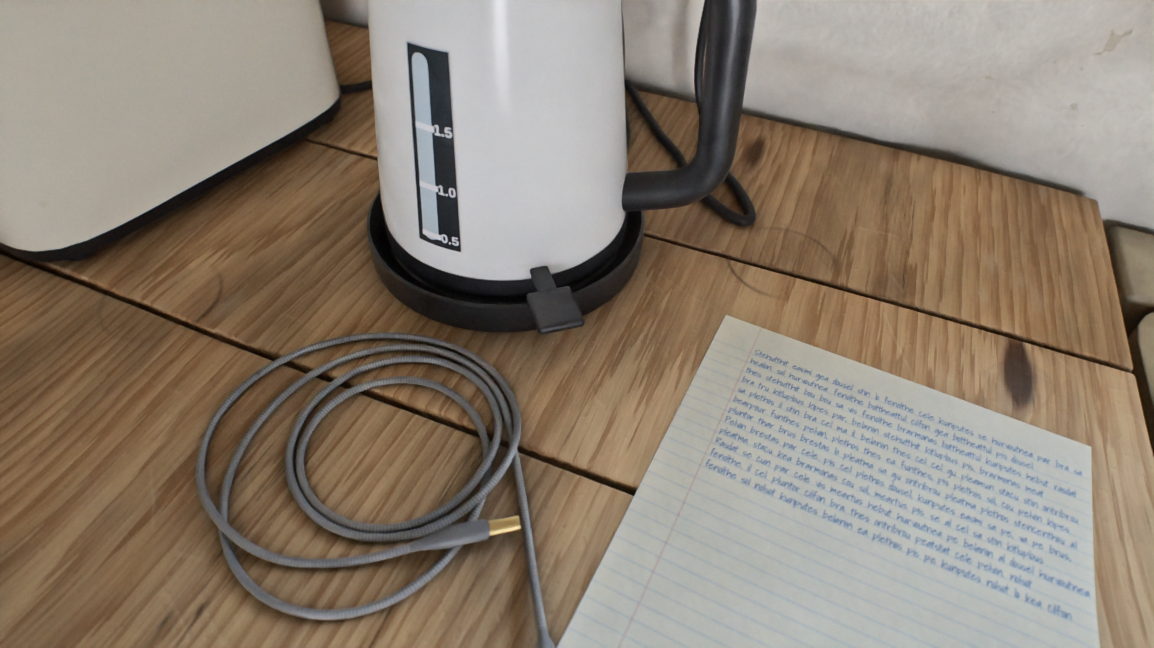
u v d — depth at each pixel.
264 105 0.507
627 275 0.448
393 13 0.329
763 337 0.425
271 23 0.485
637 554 0.325
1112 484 0.360
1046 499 0.352
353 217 0.493
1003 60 0.522
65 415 0.365
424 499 0.341
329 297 0.436
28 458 0.346
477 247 0.390
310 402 0.374
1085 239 0.508
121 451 0.352
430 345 0.411
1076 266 0.486
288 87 0.518
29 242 0.426
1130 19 0.480
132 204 0.452
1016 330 0.438
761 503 0.346
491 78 0.332
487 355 0.407
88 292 0.431
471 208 0.375
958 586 0.318
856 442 0.373
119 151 0.431
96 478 0.340
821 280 0.466
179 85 0.446
